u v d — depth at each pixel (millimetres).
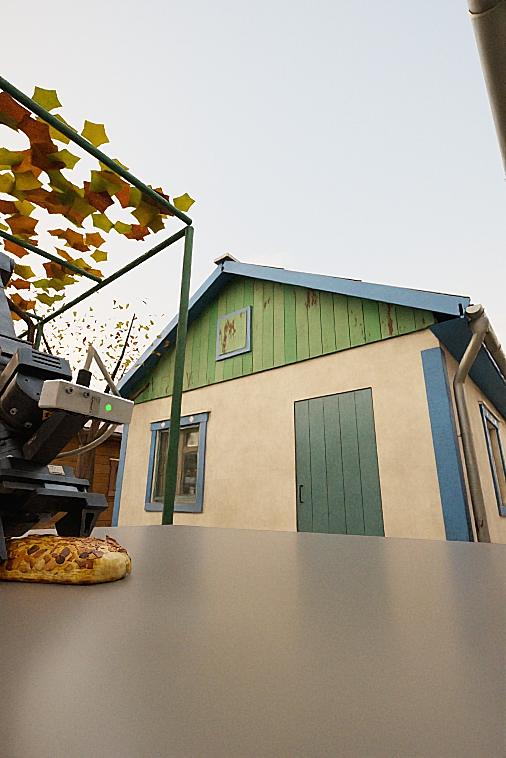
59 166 1786
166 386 5744
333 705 124
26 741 103
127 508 5649
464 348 3618
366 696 130
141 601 255
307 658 162
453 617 225
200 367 5347
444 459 3114
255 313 4916
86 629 196
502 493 5026
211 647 173
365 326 3854
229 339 5049
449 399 3261
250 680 141
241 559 460
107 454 8307
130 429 6120
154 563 421
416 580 339
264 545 628
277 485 4081
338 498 3623
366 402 3686
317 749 101
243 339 4879
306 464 3934
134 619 214
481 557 504
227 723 113
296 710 121
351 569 395
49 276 2501
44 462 389
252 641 182
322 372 4078
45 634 188
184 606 243
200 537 772
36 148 1733
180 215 1909
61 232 2228
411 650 172
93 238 2166
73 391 339
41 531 890
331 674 147
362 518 3432
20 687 134
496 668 154
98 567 310
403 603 257
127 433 6138
